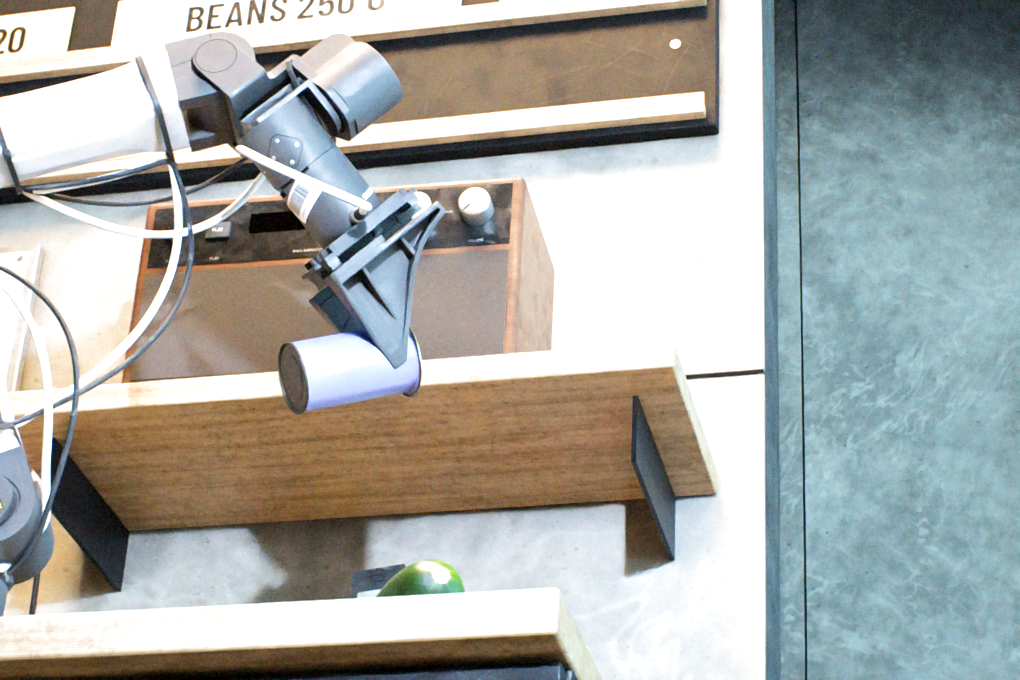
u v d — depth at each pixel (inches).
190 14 98.22
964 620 247.51
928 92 282.68
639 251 88.24
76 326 92.49
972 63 283.37
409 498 83.64
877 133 281.35
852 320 269.10
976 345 263.80
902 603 250.11
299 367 70.12
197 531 86.42
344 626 55.97
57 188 72.96
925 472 257.30
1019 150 275.57
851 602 251.53
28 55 99.18
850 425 262.34
